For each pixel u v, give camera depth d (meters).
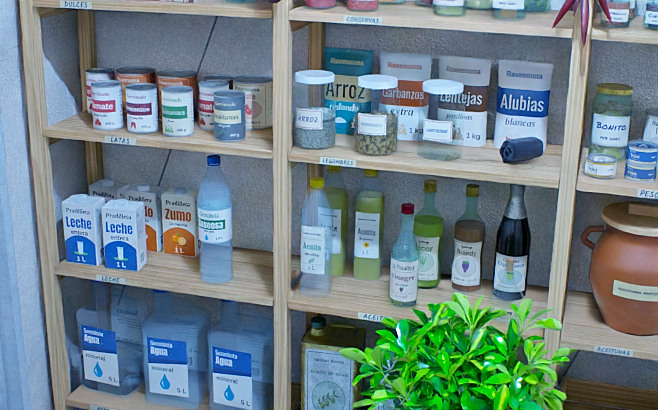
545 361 1.825
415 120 2.307
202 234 2.377
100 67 2.631
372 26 2.376
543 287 2.428
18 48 2.354
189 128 2.327
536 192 2.386
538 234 2.418
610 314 2.177
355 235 2.419
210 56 2.526
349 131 2.360
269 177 2.586
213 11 2.150
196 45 2.528
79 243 2.503
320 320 2.433
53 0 2.257
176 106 2.293
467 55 2.330
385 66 2.300
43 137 2.392
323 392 2.434
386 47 2.382
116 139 2.324
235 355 2.484
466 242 2.331
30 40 2.307
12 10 2.311
